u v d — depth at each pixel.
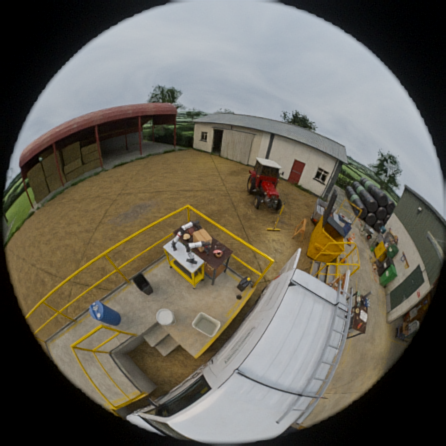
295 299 1.544
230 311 2.253
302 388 0.464
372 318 1.553
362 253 3.842
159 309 2.037
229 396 0.522
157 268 2.725
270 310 1.572
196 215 5.338
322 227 3.587
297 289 1.674
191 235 2.619
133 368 1.046
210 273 2.605
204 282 2.681
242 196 7.046
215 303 2.351
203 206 5.875
